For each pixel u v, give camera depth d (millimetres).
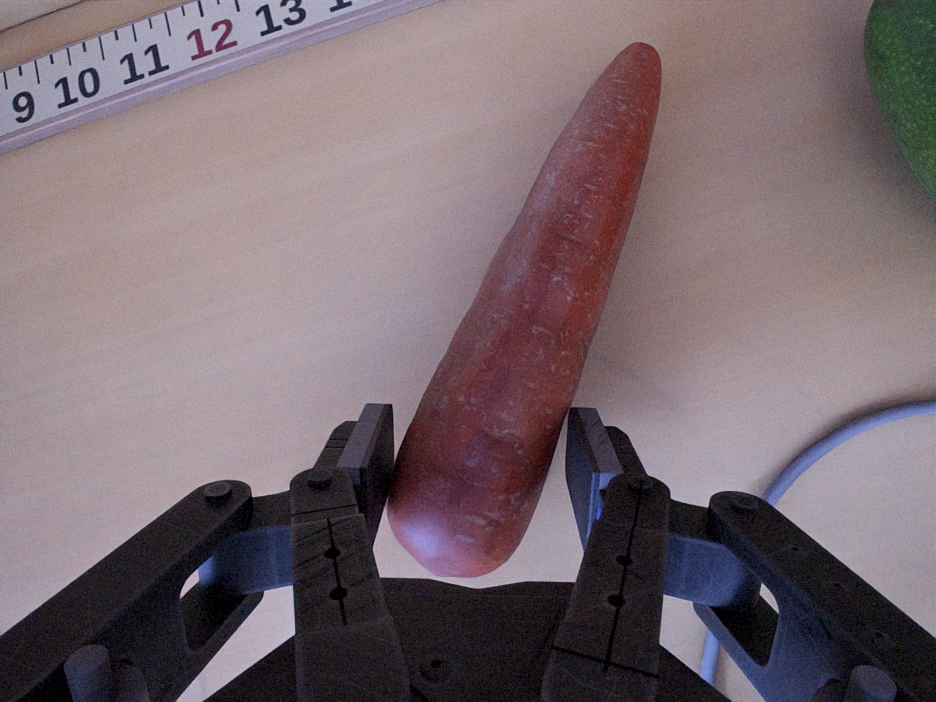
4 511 191
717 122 184
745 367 174
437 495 137
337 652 68
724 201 181
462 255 187
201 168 200
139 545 98
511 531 141
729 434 172
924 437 167
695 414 174
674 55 189
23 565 188
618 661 67
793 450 170
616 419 176
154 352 193
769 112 183
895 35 145
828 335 173
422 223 190
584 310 150
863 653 78
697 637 166
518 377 141
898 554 163
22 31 215
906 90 145
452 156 192
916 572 162
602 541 93
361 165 194
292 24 197
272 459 185
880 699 72
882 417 164
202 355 191
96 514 188
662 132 186
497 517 138
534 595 91
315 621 76
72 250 201
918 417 167
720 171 182
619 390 177
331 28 197
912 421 167
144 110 205
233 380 189
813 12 186
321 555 89
